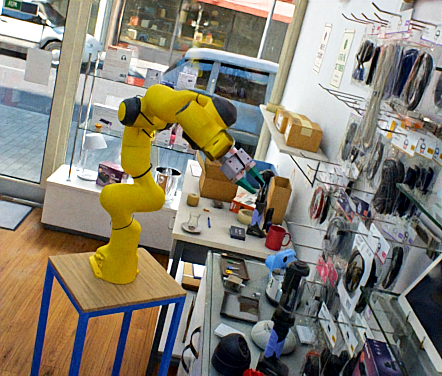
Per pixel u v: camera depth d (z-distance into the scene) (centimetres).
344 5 273.3
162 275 211.6
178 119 145.8
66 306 314.0
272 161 388.9
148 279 205.9
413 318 97.8
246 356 139.8
